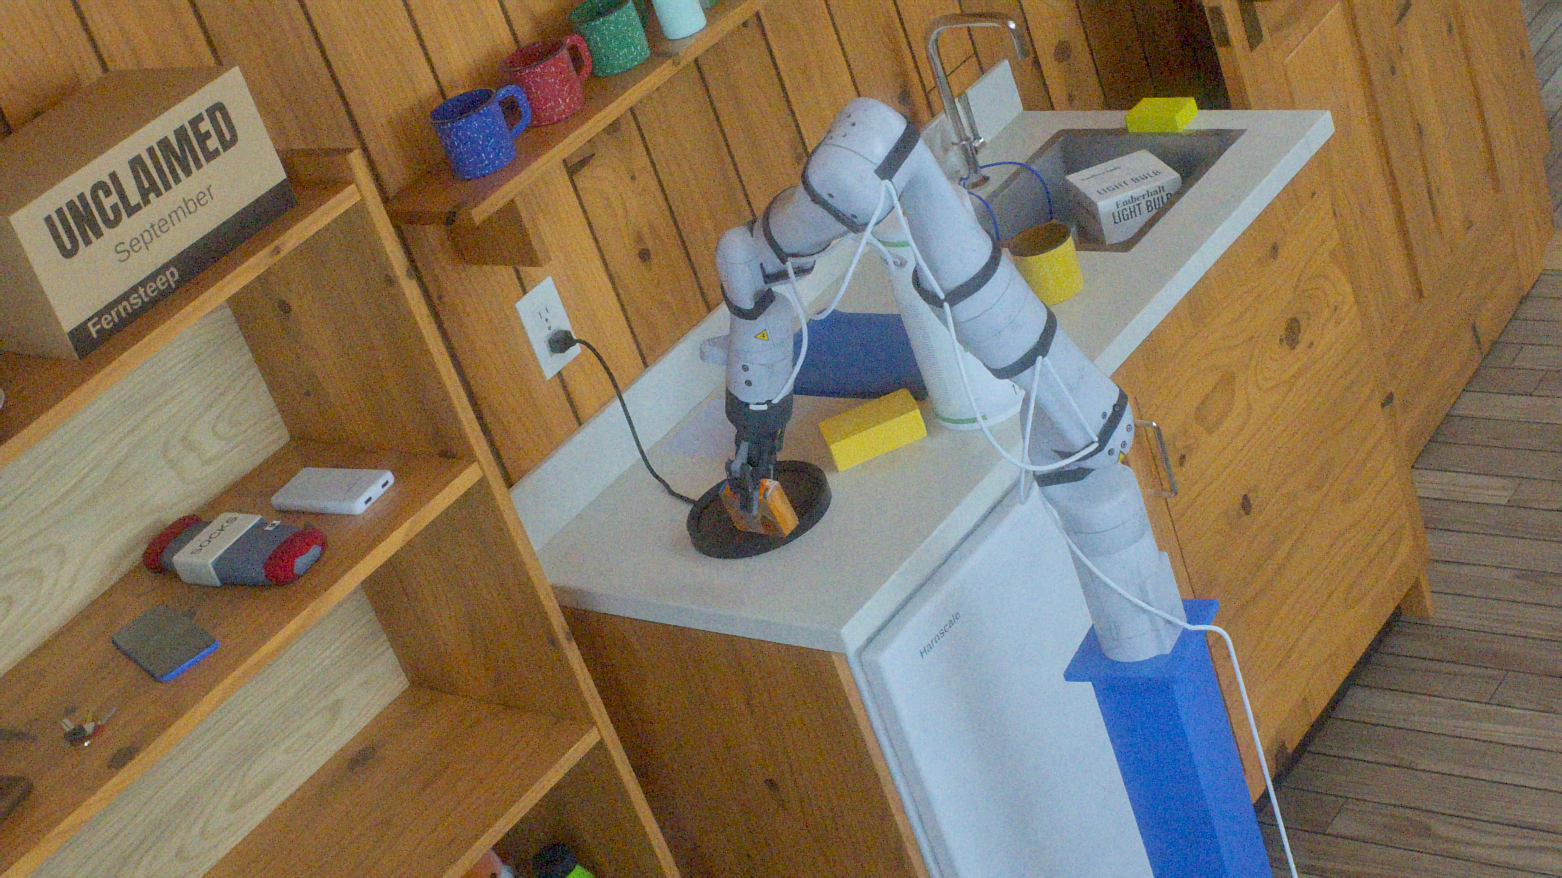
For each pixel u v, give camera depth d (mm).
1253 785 3566
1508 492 4213
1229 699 3490
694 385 3418
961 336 2517
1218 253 3371
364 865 2772
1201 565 3408
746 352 2738
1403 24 4277
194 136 2450
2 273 2381
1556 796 3528
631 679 3153
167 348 2779
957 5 3817
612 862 3028
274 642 2515
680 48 3141
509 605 2833
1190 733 2779
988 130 3869
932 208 2445
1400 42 4271
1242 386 3456
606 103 3056
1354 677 3915
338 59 2943
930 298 2482
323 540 2619
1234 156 3545
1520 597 3955
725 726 3085
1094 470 2697
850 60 3638
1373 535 3776
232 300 2827
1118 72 4152
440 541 2845
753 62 3484
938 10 3783
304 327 2766
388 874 2742
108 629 2652
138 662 2552
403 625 3008
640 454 3261
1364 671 3933
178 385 2794
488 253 3074
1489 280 4588
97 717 2491
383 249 2588
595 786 2948
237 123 2486
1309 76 4018
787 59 3536
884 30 3691
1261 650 3547
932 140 3767
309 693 2965
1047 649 3103
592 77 3158
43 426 2293
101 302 2390
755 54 3486
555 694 2883
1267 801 3738
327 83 2934
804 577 2955
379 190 3005
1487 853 3479
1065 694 3139
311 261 2683
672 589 3030
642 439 3351
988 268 2467
